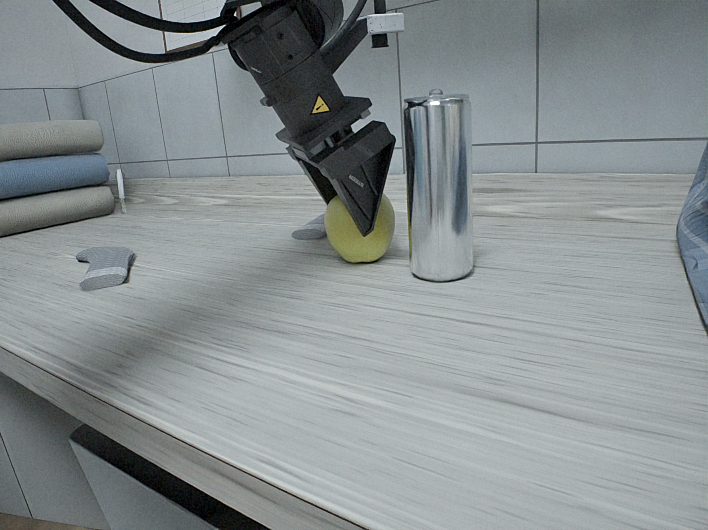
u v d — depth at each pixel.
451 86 0.658
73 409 0.301
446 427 0.220
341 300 0.393
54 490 0.565
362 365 0.284
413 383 0.260
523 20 0.582
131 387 0.278
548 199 0.620
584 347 0.282
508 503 0.172
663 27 0.504
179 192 1.049
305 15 0.424
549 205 0.622
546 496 0.173
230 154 0.938
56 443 0.564
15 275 0.561
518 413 0.225
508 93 0.618
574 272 0.414
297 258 0.532
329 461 0.203
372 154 0.409
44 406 0.548
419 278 0.430
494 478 0.185
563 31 0.561
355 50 0.724
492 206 0.665
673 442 0.194
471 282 0.410
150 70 1.004
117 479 0.469
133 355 0.320
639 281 0.379
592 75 0.558
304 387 0.264
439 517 0.169
